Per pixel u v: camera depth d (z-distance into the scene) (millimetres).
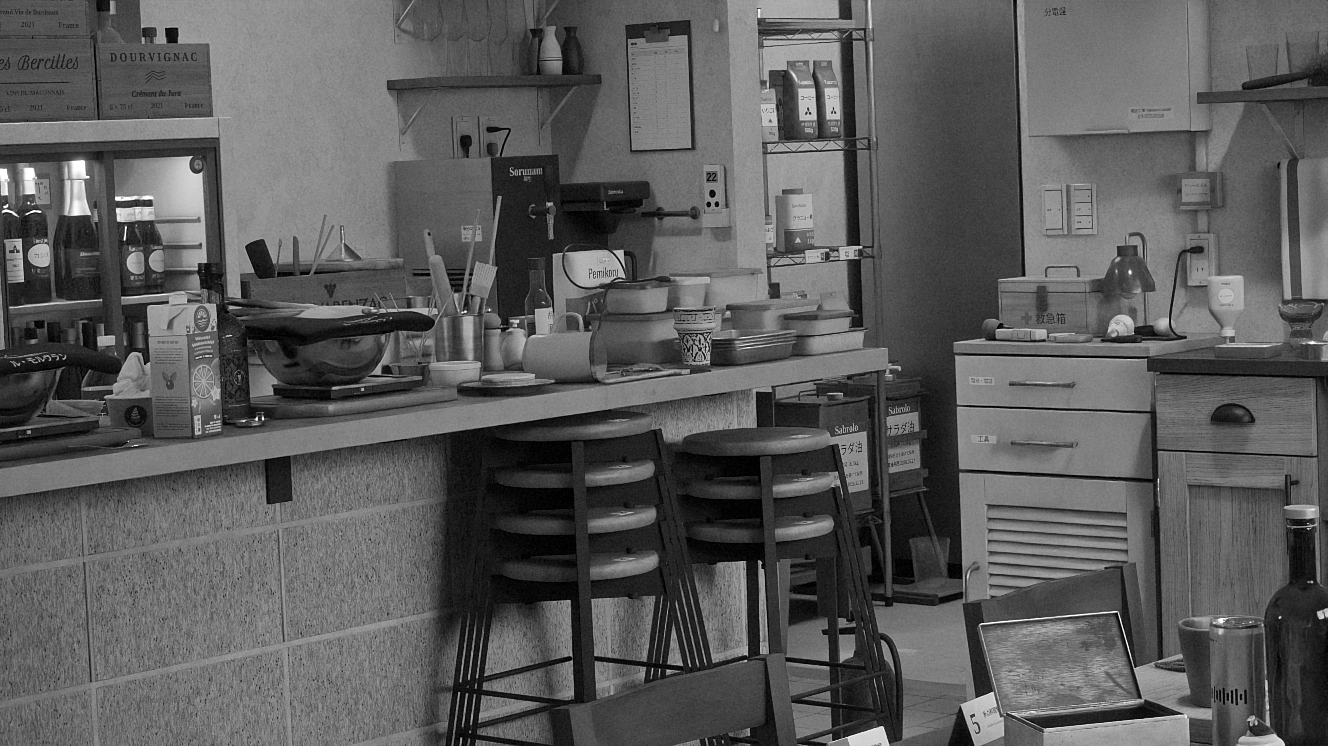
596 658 5225
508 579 5000
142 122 6451
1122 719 3099
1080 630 3146
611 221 7631
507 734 5206
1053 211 6873
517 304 7276
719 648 5654
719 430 5473
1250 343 6195
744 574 5709
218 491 4683
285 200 7213
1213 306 6308
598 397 4881
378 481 4952
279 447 4343
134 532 4555
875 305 8520
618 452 4996
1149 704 3093
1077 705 3094
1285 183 6401
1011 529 6601
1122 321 6499
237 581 4717
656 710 3253
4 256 6211
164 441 4250
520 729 5232
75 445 4113
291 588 4806
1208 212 6602
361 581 4926
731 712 3338
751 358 5249
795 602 8738
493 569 5171
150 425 4363
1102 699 3109
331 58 7320
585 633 4808
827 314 5408
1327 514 6025
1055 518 6520
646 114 7691
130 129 6426
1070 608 3888
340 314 5196
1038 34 6747
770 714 3371
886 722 5420
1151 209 6706
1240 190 6549
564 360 4954
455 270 7324
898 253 8965
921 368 8946
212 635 4679
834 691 5691
